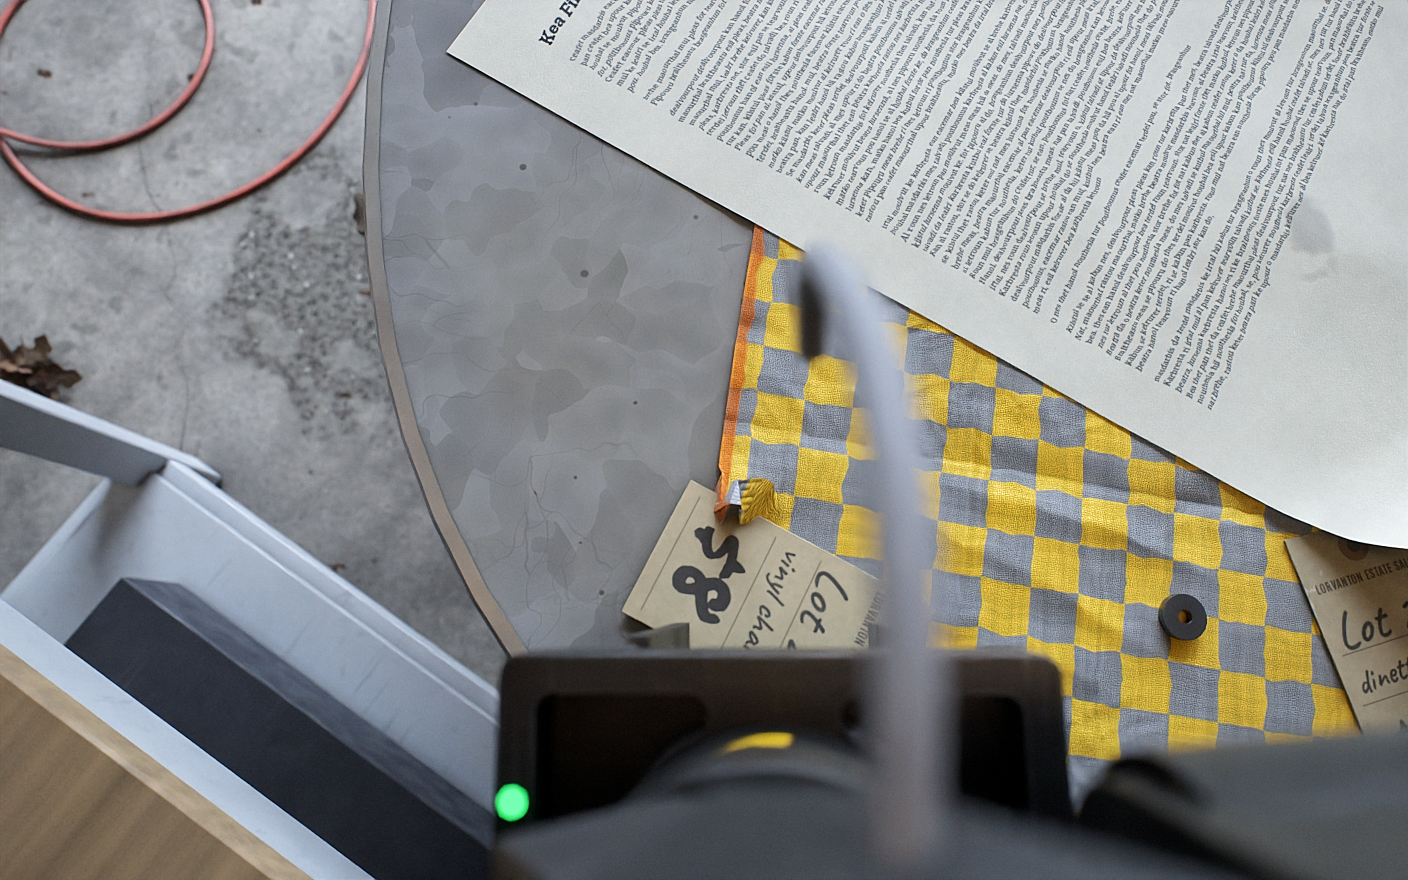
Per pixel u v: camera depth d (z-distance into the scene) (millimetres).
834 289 70
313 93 1161
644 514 309
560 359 319
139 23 1164
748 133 345
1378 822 65
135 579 781
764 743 123
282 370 1072
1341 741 80
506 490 307
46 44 1146
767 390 321
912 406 56
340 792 739
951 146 349
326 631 863
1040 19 368
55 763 278
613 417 316
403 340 316
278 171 1125
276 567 873
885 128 349
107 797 277
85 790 277
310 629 862
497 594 298
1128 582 316
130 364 1059
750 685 159
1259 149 362
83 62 1145
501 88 342
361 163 1144
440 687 860
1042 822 151
